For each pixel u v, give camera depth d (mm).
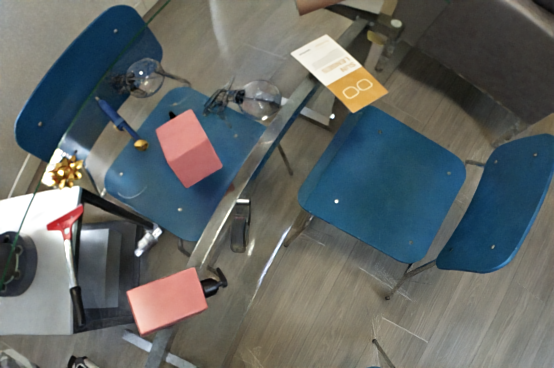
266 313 1353
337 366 1451
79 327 536
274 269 1326
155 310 507
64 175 485
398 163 918
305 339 1404
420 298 1466
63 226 510
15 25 402
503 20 675
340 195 901
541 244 1534
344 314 1416
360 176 905
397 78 1246
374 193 924
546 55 728
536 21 628
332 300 1396
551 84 837
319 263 1357
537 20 626
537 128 1415
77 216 515
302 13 514
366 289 1414
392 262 1413
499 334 1573
